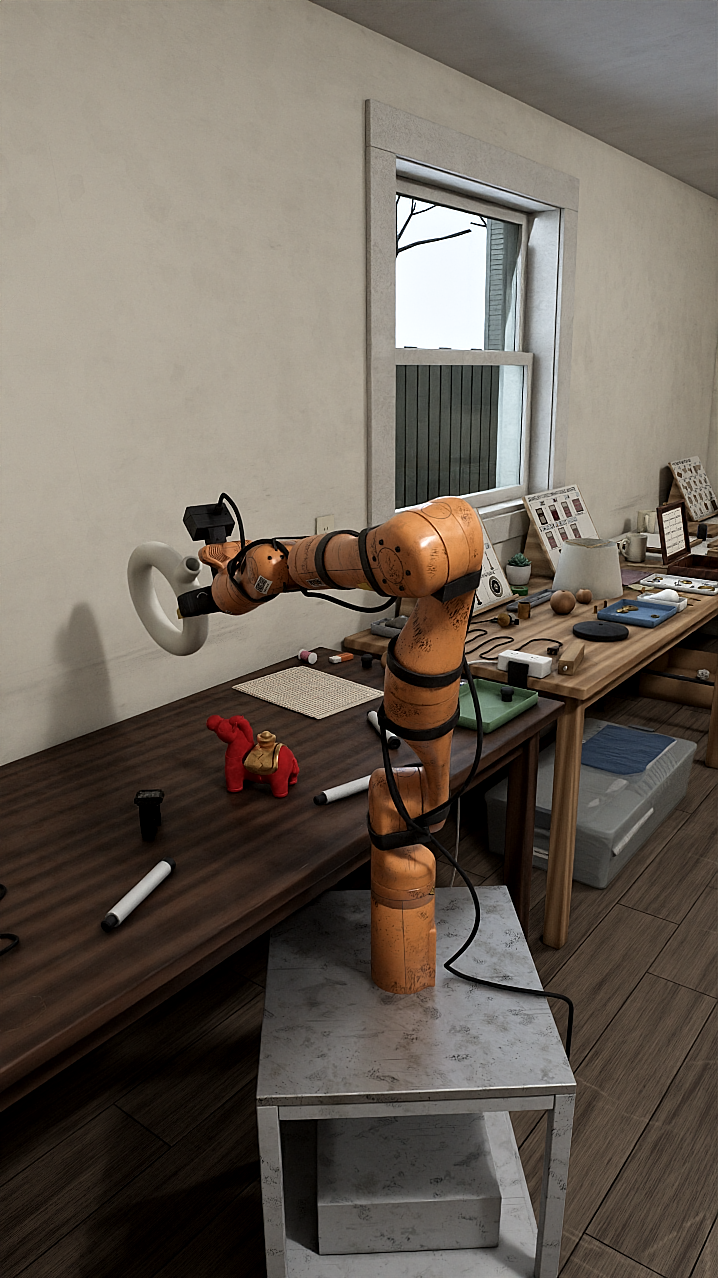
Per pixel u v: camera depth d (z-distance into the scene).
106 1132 1.739
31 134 1.511
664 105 2.760
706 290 4.382
